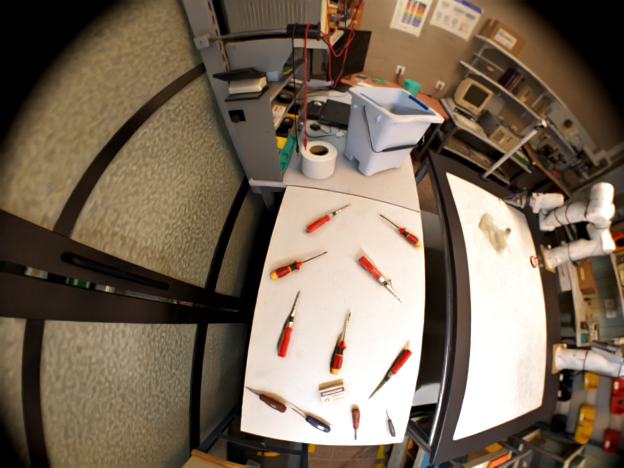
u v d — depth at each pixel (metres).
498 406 0.465
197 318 0.560
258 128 0.425
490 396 0.476
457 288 0.568
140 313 0.301
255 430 0.468
